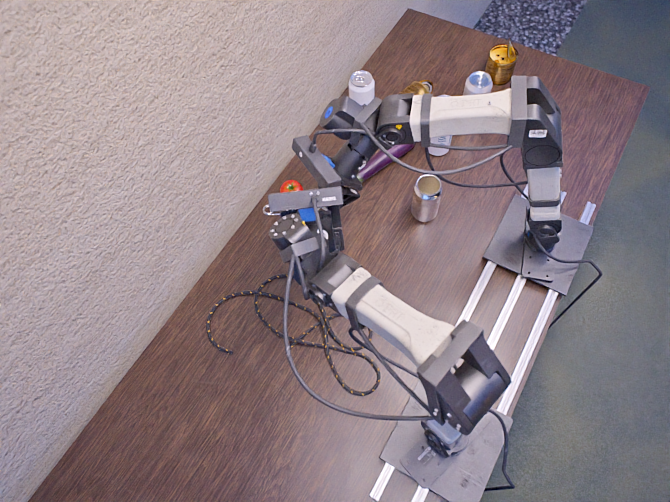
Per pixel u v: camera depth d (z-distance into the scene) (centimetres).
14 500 105.6
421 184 118.2
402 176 129.0
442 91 141.8
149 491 97.8
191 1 86.5
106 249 95.7
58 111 73.7
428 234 120.6
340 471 97.3
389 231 121.7
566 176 125.8
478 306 111.3
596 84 139.4
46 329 91.4
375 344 108.7
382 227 122.3
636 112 133.9
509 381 62.7
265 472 98.1
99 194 87.9
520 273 111.5
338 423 101.5
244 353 109.6
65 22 68.5
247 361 108.8
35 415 99.3
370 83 123.2
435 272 115.8
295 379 106.3
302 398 104.3
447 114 80.9
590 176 125.4
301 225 74.5
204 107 102.1
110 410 105.7
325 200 81.7
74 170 80.9
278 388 105.6
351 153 91.6
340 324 111.4
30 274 82.6
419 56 148.9
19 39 64.2
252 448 100.3
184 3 85.3
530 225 103.4
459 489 92.3
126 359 118.6
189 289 129.5
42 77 69.2
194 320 114.0
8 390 90.0
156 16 81.4
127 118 85.7
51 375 98.2
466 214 122.5
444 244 119.1
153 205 102.0
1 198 72.0
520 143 79.0
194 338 112.0
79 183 83.0
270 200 82.1
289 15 113.6
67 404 106.7
